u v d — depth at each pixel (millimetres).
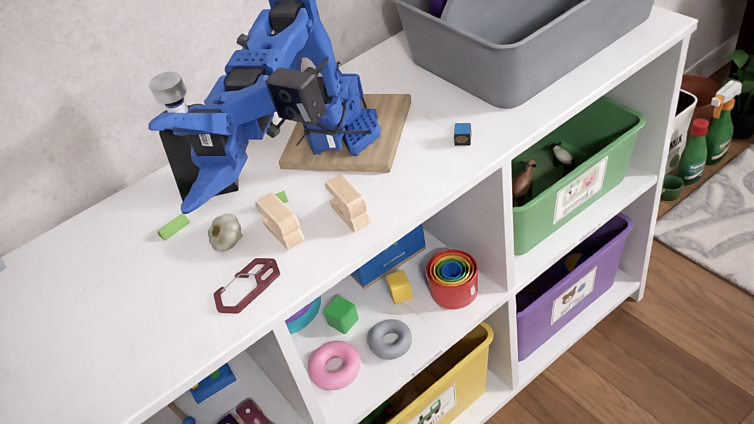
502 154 951
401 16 1073
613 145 1185
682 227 1700
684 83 1926
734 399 1396
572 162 1320
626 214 1446
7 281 926
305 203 943
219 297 842
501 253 1119
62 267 928
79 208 1021
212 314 832
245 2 1024
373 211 912
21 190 955
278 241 900
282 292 839
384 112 1032
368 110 1015
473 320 1149
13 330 864
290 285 845
